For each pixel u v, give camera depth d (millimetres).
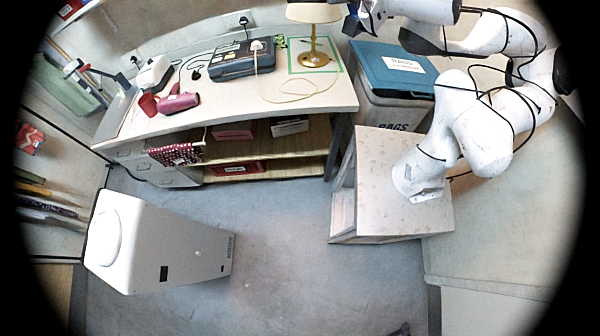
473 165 250
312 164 1423
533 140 347
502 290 405
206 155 1129
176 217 645
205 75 764
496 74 462
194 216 1374
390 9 232
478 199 668
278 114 659
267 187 1467
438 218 507
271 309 1066
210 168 1258
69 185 999
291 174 1395
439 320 779
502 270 442
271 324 1011
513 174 450
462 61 646
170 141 986
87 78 712
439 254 964
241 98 671
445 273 859
